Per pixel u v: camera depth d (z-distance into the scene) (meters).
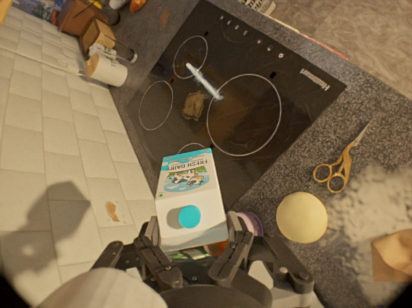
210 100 0.639
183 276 0.129
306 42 0.508
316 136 0.446
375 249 0.333
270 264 0.162
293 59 0.512
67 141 0.638
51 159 0.551
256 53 0.580
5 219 0.366
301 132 0.461
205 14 0.749
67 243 0.416
